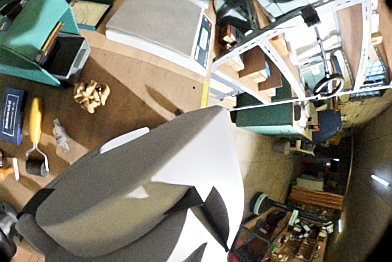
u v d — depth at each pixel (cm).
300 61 64.7
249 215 172.7
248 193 168.5
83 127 19.5
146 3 21.9
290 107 88.6
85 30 19.1
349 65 35.2
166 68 29.3
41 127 14.2
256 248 125.1
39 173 11.2
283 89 97.1
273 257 92.2
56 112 16.4
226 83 88.6
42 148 14.0
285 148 190.5
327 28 36.2
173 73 30.2
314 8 15.7
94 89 17.2
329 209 149.0
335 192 212.1
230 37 63.6
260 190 188.9
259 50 64.3
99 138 21.1
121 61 24.0
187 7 27.8
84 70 19.8
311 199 212.0
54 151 15.6
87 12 18.4
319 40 21.5
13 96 8.9
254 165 176.7
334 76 29.5
